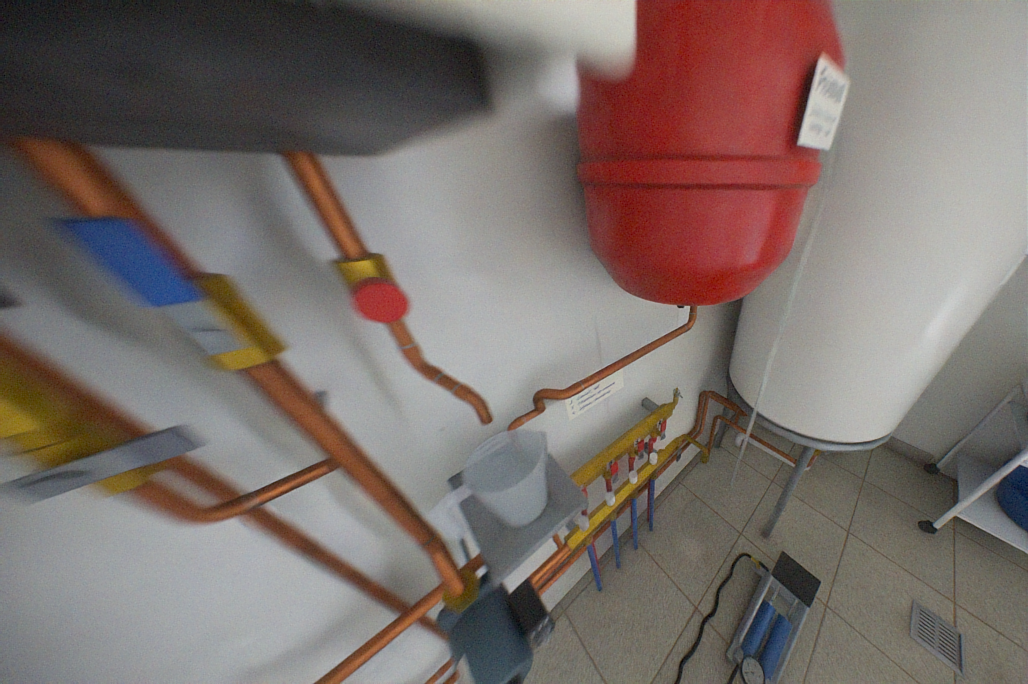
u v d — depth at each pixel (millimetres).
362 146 150
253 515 260
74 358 190
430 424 380
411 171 273
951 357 1095
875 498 1168
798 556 987
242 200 213
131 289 147
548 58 57
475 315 368
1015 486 1029
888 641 807
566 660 772
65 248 175
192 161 194
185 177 194
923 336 535
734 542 1025
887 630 826
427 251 306
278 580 323
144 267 147
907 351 555
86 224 133
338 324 277
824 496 1174
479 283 356
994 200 406
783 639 752
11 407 145
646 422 689
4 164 156
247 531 287
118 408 193
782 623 773
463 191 309
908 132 404
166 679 286
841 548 1009
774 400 748
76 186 137
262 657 341
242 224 217
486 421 302
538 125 336
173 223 197
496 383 428
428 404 368
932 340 542
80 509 214
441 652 573
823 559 980
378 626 442
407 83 60
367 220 264
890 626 834
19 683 224
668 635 815
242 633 318
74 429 162
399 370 330
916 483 1226
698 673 753
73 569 222
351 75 55
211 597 287
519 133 326
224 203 208
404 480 384
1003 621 844
